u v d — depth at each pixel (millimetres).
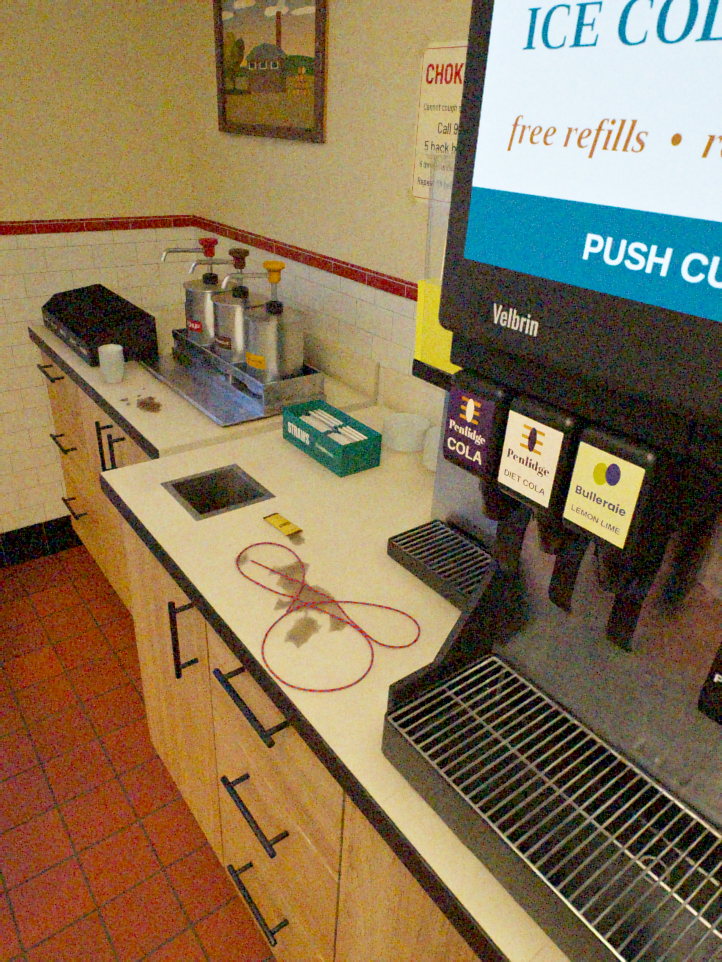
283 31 1717
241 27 1862
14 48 1907
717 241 374
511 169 471
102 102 2094
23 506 2472
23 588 2424
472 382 578
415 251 1547
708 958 606
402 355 1677
